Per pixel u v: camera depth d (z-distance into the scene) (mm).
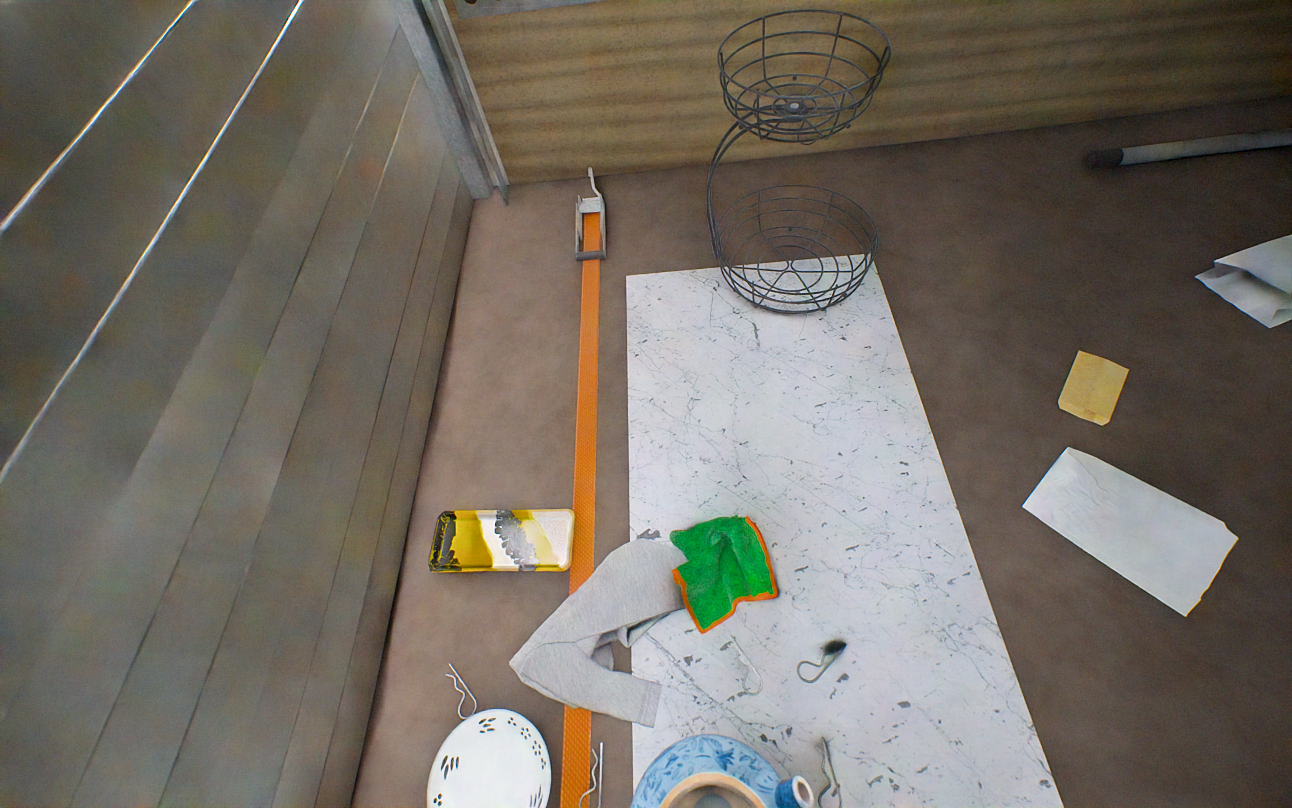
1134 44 1091
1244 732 652
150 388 465
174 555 484
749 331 1023
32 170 396
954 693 696
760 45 1070
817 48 1077
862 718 693
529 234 1232
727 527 797
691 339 1028
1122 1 1028
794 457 884
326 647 678
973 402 903
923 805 644
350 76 813
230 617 536
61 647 398
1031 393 900
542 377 1024
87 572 417
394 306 903
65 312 408
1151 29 1070
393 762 727
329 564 695
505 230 1248
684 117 1191
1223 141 1103
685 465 898
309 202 697
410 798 704
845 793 656
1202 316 940
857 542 805
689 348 1018
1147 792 634
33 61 404
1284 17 1060
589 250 1183
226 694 526
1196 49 1104
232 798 536
